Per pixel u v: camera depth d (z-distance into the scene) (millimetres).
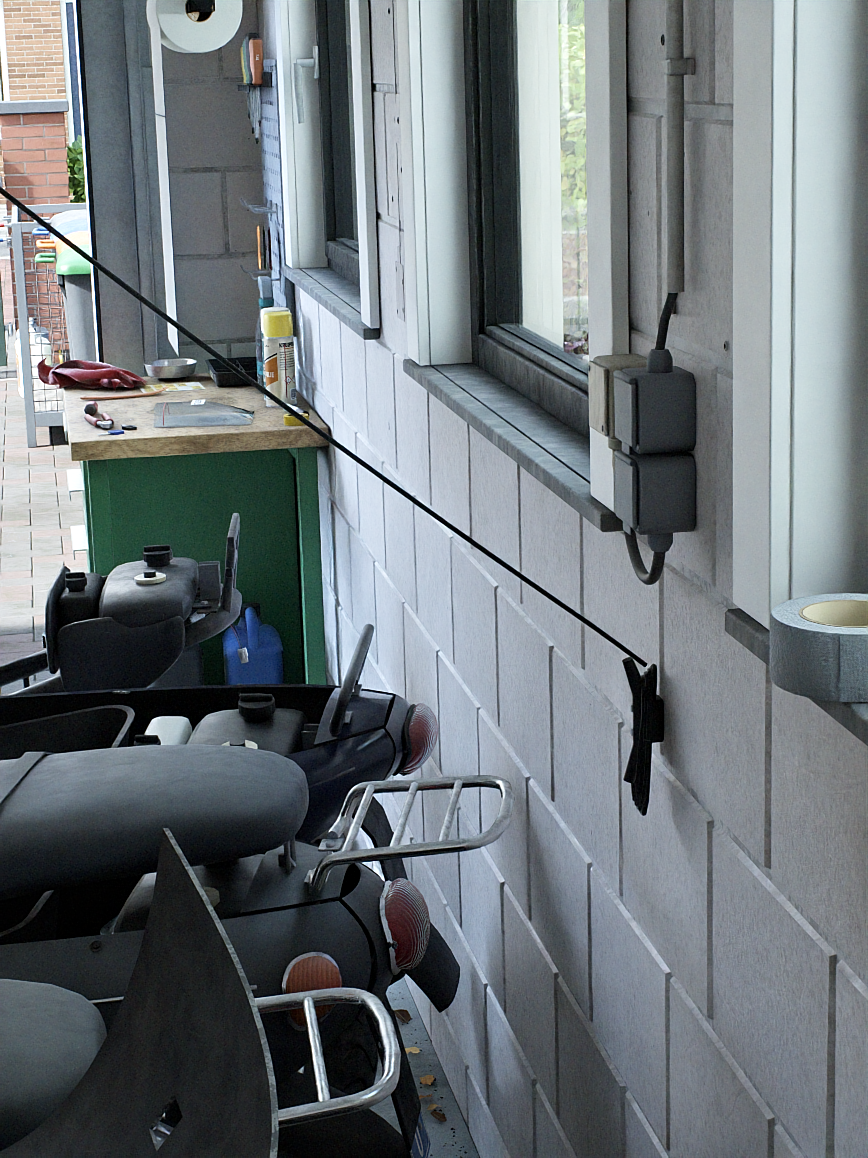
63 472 9077
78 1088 1600
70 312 7223
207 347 1970
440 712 3440
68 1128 1575
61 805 2316
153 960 1569
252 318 5481
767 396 1721
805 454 1726
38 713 3300
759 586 1774
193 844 2279
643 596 2202
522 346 3006
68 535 7878
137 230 5328
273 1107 1303
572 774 2569
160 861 1572
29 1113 1682
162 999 1544
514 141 3185
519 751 2860
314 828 2950
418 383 3246
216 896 2356
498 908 3079
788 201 1682
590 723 2465
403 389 3575
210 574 3853
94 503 4491
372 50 3644
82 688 3726
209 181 5388
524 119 3244
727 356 1879
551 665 2651
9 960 2274
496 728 3029
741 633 1794
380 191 3662
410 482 3569
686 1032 2158
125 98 5306
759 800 1877
